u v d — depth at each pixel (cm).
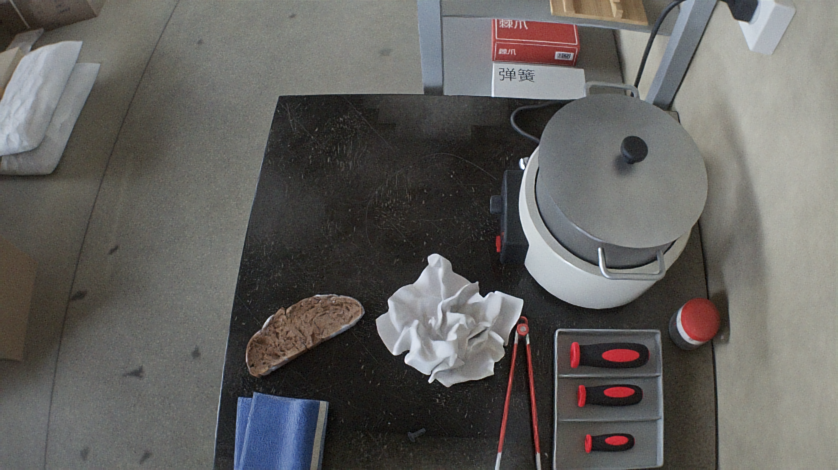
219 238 169.8
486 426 69.1
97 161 185.2
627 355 68.9
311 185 84.1
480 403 70.4
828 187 44.9
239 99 192.9
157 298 161.8
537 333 74.0
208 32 209.9
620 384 68.7
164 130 189.0
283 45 203.4
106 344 155.5
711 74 73.9
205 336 156.7
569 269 65.1
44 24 219.4
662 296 75.5
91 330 157.4
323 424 66.4
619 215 58.0
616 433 66.4
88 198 178.4
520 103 89.5
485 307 74.0
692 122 82.9
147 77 201.5
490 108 89.1
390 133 87.6
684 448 66.5
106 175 182.2
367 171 84.8
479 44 127.9
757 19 52.0
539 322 74.6
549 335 73.8
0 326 141.8
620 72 124.0
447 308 74.2
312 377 72.2
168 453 141.7
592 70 124.2
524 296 76.1
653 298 75.4
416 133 87.4
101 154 186.4
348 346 73.9
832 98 43.0
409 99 90.3
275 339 72.9
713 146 74.8
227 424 69.5
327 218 81.7
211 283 163.6
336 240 80.2
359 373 72.3
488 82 122.8
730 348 66.8
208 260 166.8
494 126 87.6
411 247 79.5
